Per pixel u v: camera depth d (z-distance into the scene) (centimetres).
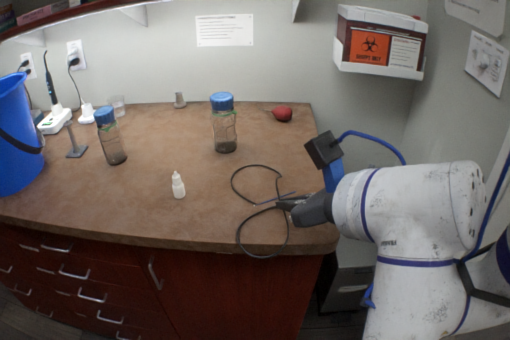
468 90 59.5
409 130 97.9
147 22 83.0
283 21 82.5
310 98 97.5
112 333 102.4
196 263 62.8
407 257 28.0
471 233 23.8
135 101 100.8
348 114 100.0
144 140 81.4
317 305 130.9
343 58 87.6
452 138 69.3
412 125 95.2
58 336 108.8
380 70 77.5
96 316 92.2
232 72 93.5
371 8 73.3
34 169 67.7
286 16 81.5
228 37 86.3
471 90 58.1
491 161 51.5
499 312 23.4
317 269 62.2
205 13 81.9
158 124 88.2
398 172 32.6
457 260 27.9
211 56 90.5
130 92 98.6
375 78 91.1
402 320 26.5
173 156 75.1
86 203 61.4
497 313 23.7
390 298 28.3
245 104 97.3
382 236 32.3
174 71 93.8
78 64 91.1
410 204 28.9
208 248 55.2
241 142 79.6
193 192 64.6
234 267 62.8
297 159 73.6
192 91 98.1
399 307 27.1
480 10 47.0
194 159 74.0
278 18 82.0
